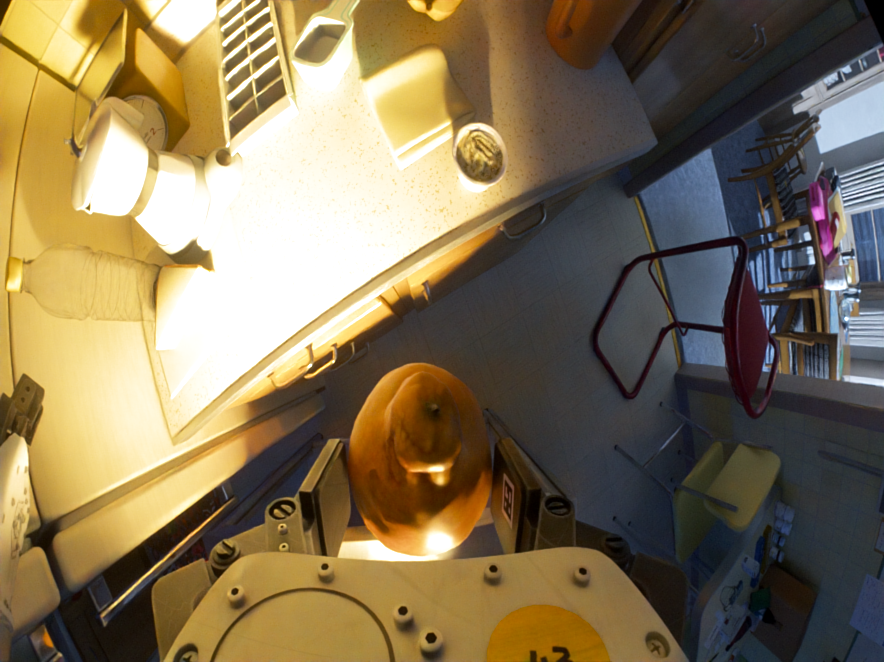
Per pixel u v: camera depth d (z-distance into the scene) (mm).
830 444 380
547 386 1322
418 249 367
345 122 353
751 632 677
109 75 151
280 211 354
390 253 365
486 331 1296
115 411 254
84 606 570
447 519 100
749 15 170
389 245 365
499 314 1296
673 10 224
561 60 362
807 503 492
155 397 349
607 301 1320
